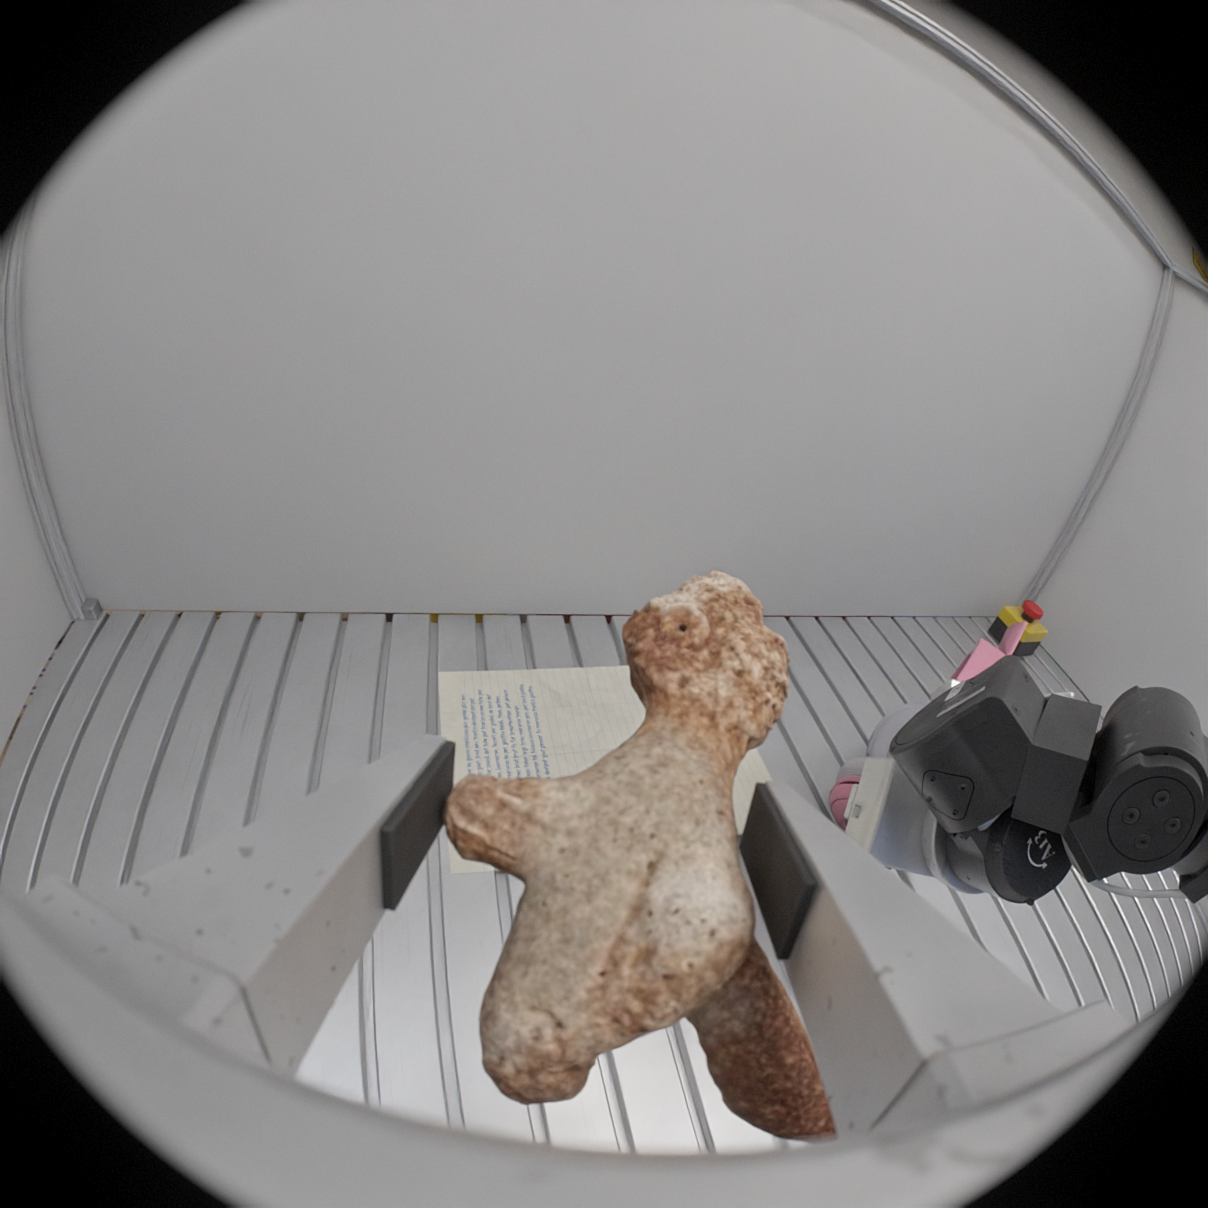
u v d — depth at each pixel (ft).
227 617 1.704
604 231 1.241
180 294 1.062
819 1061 0.166
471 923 1.121
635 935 0.247
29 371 0.986
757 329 1.490
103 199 0.784
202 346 1.173
